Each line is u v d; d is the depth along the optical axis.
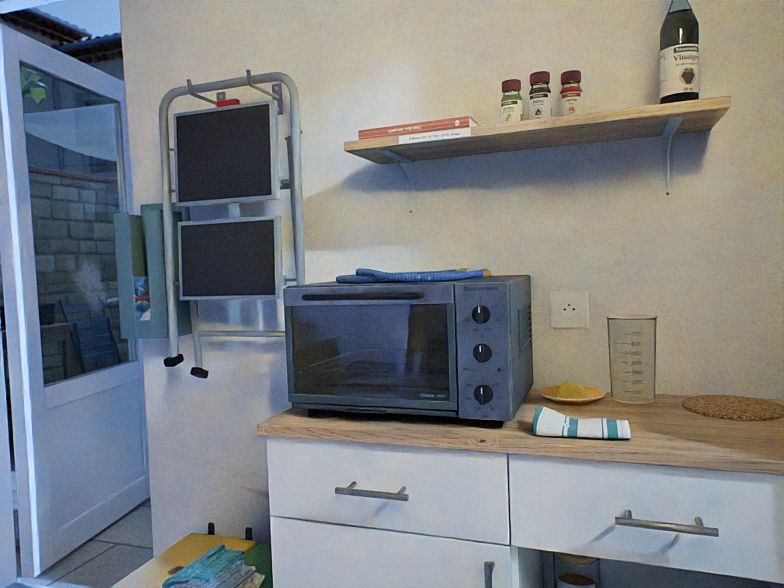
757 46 1.189
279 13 1.536
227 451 1.677
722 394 1.247
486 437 1.010
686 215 1.248
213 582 1.306
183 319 1.651
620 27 1.269
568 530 0.974
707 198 1.233
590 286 1.321
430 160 1.426
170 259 1.551
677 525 0.880
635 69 1.264
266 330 1.610
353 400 1.128
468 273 1.132
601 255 1.309
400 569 1.080
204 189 1.485
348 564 1.115
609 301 1.309
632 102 1.269
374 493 1.041
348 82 1.484
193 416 1.709
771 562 0.880
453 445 1.020
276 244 1.428
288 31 1.531
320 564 1.136
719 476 0.895
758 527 0.882
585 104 1.301
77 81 2.657
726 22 1.204
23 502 2.333
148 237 1.593
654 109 1.066
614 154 1.287
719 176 1.224
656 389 1.289
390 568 1.087
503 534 1.011
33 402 2.353
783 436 0.966
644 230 1.277
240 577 1.339
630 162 1.278
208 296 1.496
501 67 1.356
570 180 1.321
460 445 1.016
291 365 1.170
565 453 0.958
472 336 1.042
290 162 1.451
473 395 1.049
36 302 2.381
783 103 1.180
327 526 1.125
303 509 1.141
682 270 1.257
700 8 1.217
